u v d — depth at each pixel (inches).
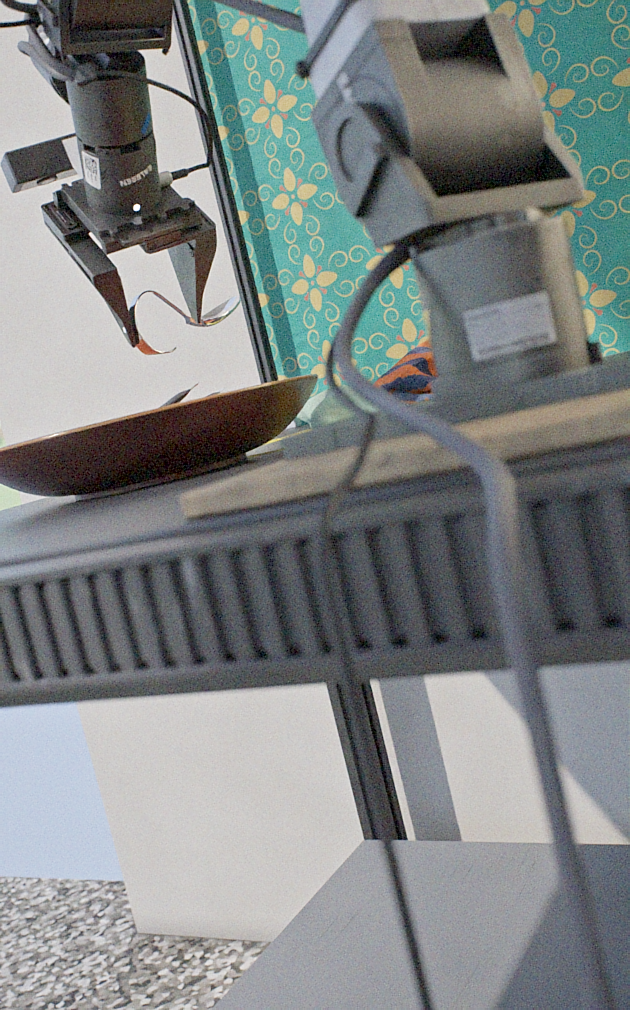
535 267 14.99
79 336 64.89
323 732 62.20
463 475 12.26
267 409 28.50
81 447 26.72
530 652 9.58
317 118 17.08
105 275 29.89
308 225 54.69
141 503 22.02
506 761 56.78
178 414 26.61
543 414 13.23
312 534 11.97
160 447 27.20
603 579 10.56
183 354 61.44
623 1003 38.51
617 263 47.70
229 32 55.14
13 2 25.08
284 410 29.40
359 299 15.81
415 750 59.40
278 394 28.50
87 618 14.04
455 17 15.93
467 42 16.53
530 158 16.26
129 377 63.69
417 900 49.72
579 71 46.80
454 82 15.49
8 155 31.60
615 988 39.50
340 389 13.92
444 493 11.84
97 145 28.52
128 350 63.30
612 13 46.20
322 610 12.30
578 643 10.66
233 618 12.83
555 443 12.08
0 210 65.85
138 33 27.57
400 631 11.84
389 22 15.22
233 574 12.72
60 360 66.03
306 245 55.01
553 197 15.76
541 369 14.94
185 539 13.72
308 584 12.28
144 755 69.57
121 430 26.43
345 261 54.29
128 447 26.89
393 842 10.63
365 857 55.60
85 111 27.86
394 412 12.48
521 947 43.71
